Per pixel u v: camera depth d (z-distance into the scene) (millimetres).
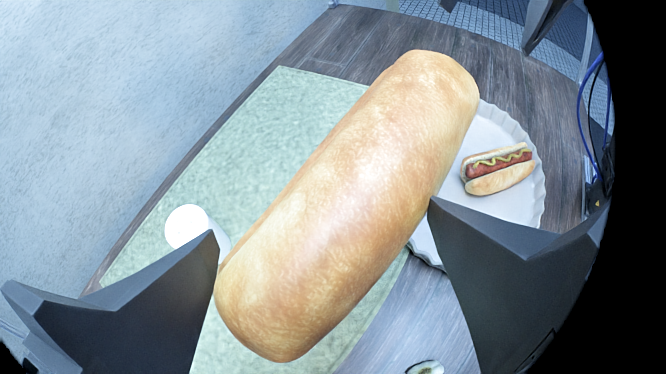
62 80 486
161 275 68
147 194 795
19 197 444
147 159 760
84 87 541
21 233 454
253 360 285
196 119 856
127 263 422
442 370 186
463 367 190
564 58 1353
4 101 363
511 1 2227
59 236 567
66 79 494
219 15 775
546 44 1529
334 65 605
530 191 297
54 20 410
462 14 2051
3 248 393
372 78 550
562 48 1520
